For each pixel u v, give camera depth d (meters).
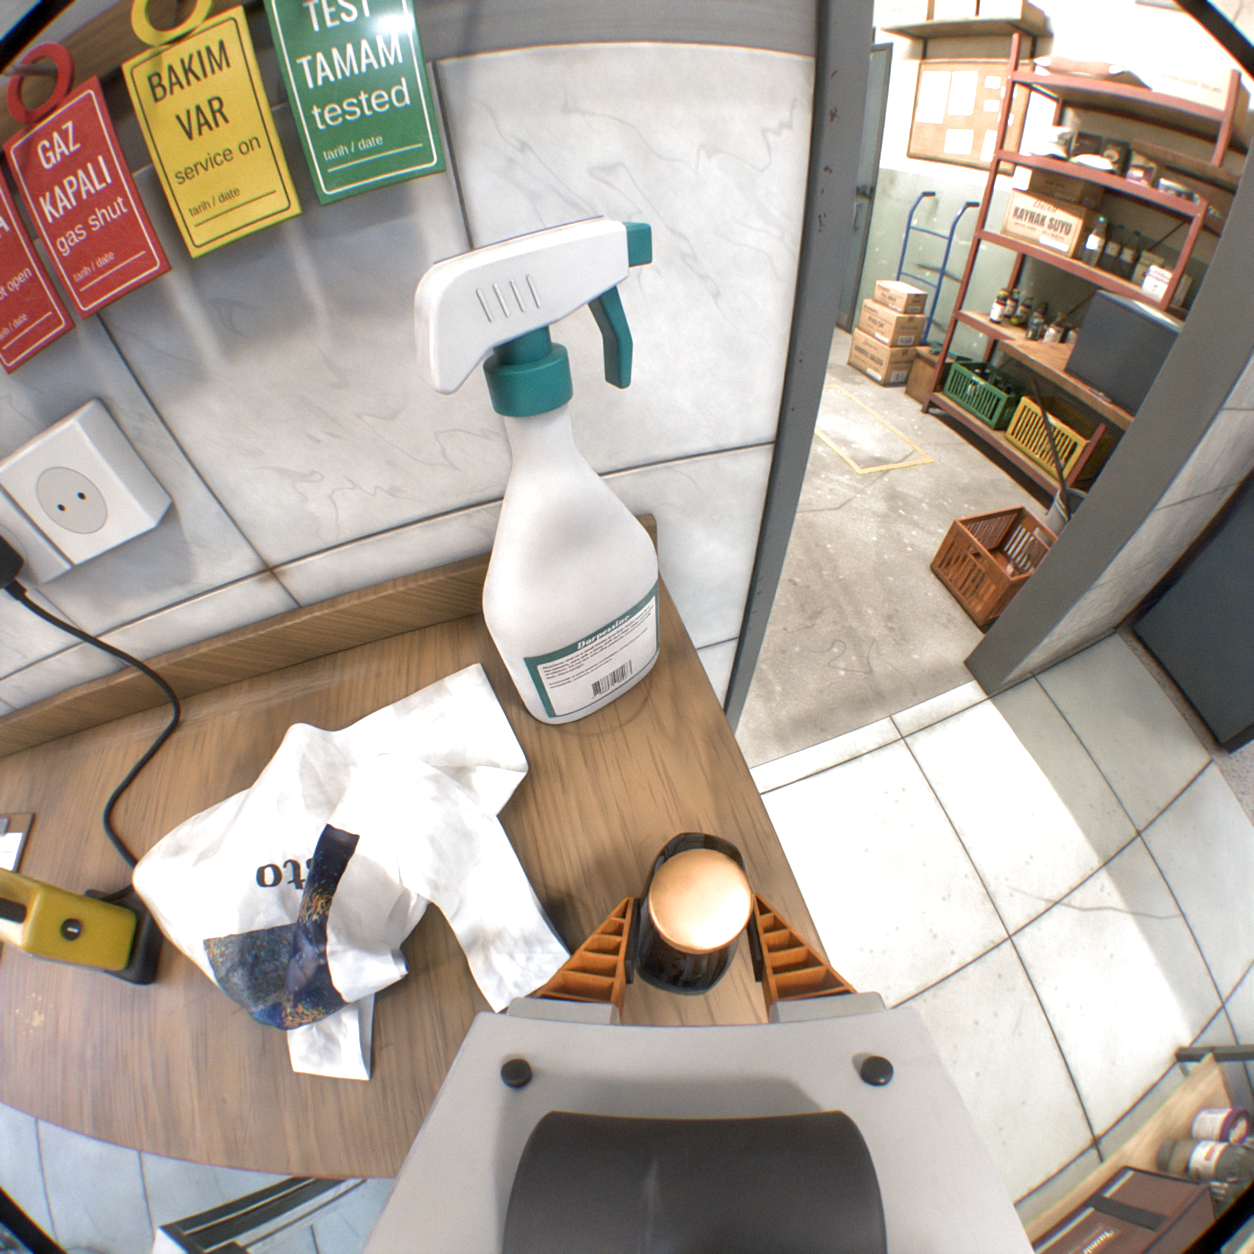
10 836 0.250
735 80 0.156
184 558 0.272
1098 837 0.934
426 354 0.136
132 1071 0.161
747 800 0.278
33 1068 0.136
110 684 0.306
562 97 0.152
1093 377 0.734
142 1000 0.193
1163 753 1.030
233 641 0.324
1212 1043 0.502
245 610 0.326
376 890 0.234
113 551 0.243
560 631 0.241
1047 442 1.756
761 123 0.175
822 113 0.168
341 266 0.185
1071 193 1.104
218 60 0.081
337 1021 0.198
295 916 0.219
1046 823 0.989
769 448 0.356
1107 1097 0.539
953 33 1.136
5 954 0.185
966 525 1.424
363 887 0.230
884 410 2.329
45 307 0.113
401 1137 0.165
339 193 0.140
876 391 2.481
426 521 0.324
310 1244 0.482
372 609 0.347
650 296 0.245
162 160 0.100
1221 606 0.935
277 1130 0.158
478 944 0.229
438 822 0.240
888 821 1.066
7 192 0.067
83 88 0.056
